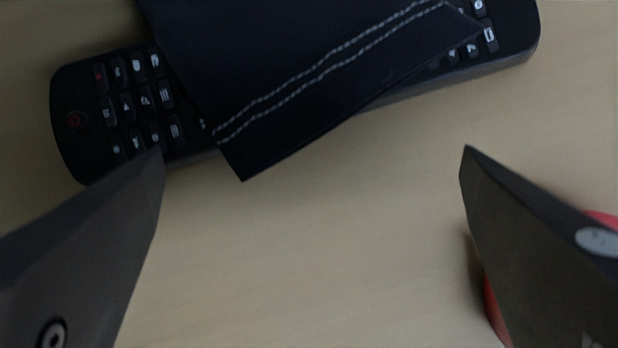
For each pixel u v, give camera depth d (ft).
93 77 0.590
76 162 0.574
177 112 0.580
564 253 0.276
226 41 0.571
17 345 0.246
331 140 0.645
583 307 0.264
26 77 0.666
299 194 0.635
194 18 0.583
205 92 0.563
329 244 0.625
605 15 0.663
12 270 0.251
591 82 0.650
